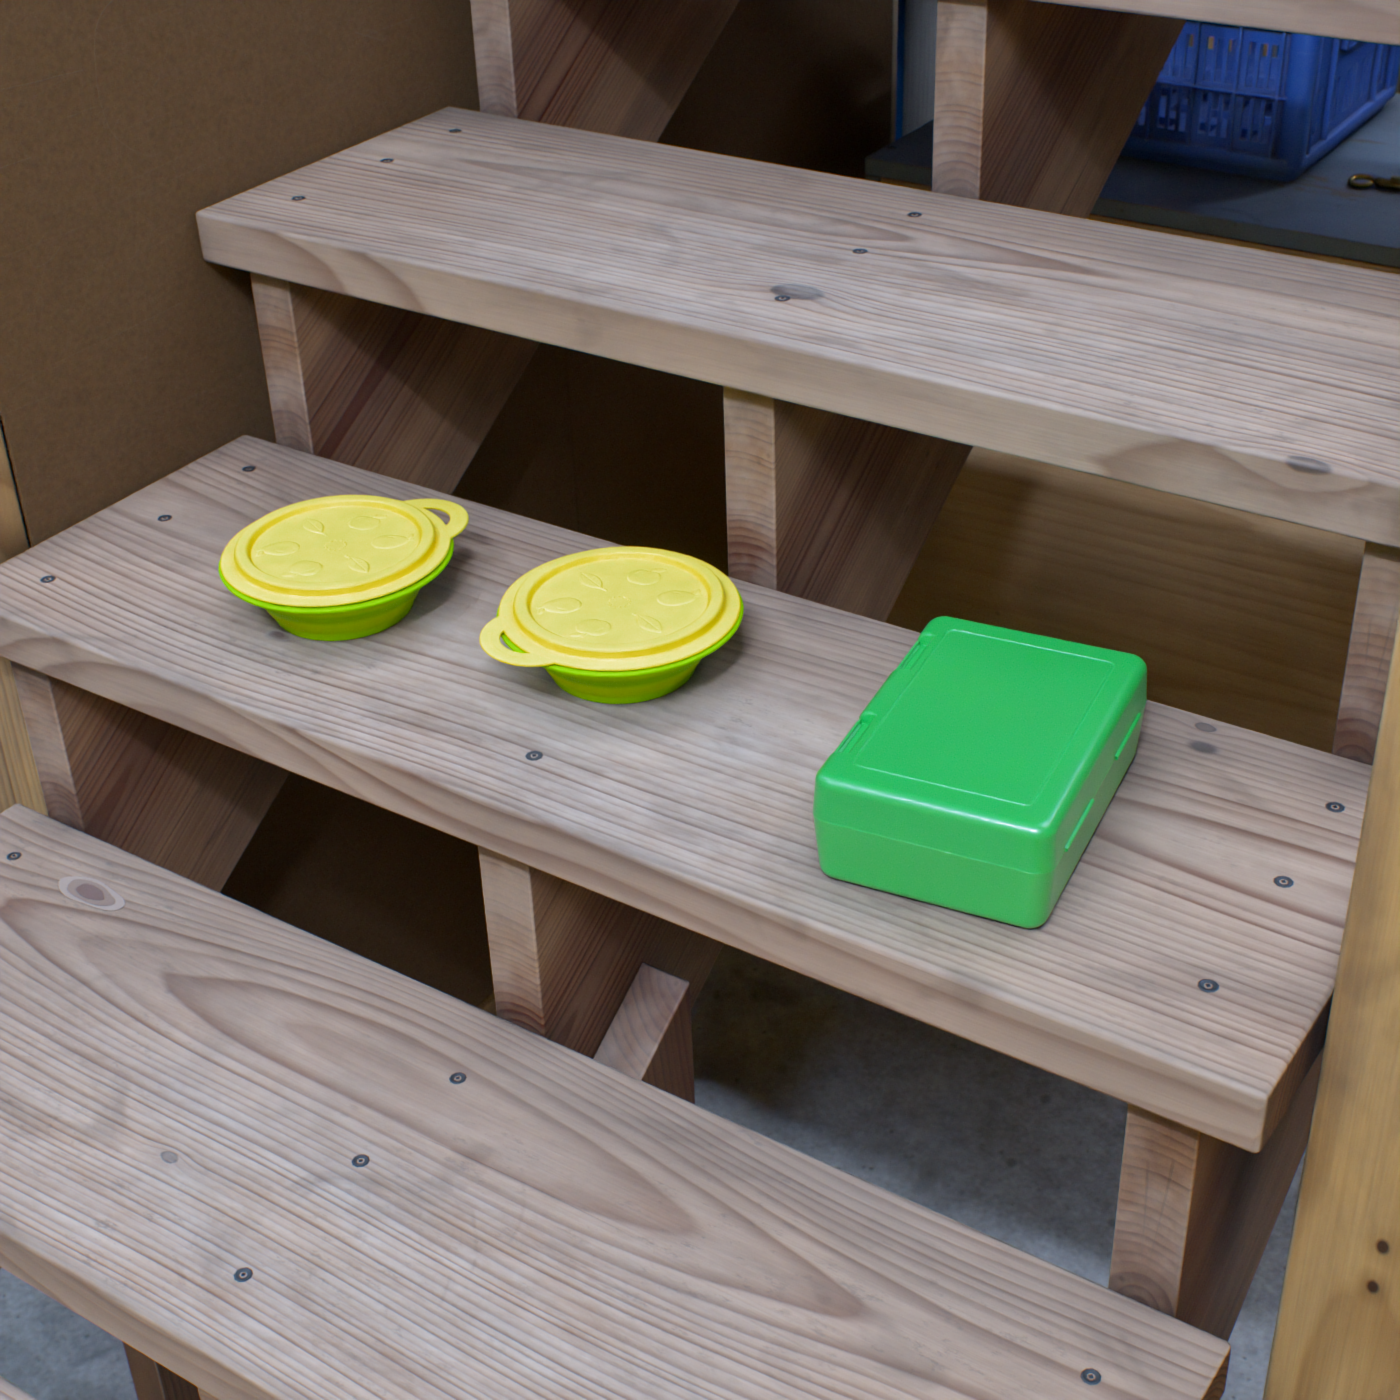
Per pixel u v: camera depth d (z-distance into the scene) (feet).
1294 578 6.805
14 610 4.476
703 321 4.181
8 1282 6.117
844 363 4.007
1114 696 3.634
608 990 4.327
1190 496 3.717
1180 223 6.445
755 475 4.335
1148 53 5.341
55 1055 4.142
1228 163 6.664
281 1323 3.548
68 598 4.513
